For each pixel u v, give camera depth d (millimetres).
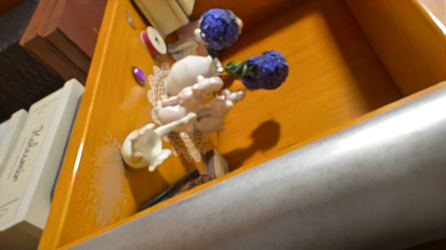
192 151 703
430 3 307
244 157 780
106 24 647
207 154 747
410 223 153
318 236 161
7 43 776
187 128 635
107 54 587
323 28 897
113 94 554
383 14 475
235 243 171
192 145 714
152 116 626
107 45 599
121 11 692
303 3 998
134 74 627
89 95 519
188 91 628
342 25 869
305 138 729
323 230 160
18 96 859
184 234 182
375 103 697
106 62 575
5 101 866
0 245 549
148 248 188
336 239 160
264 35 1002
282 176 172
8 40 789
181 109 632
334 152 166
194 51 818
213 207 181
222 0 990
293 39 929
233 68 693
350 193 156
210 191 192
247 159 772
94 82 536
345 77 771
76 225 395
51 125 644
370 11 571
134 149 490
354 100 725
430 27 300
